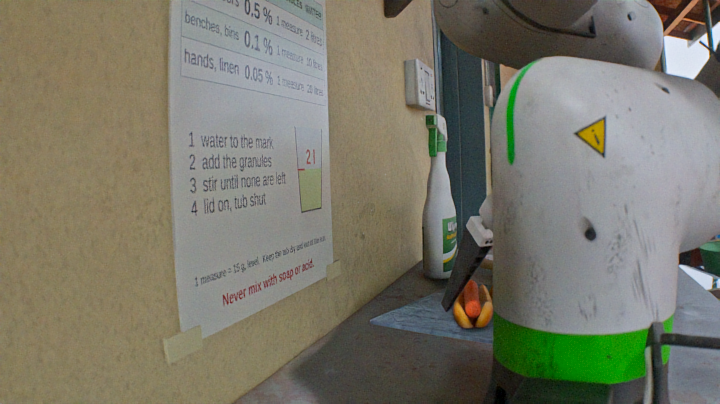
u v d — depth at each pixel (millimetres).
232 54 451
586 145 275
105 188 314
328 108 665
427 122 888
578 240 280
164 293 367
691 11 4886
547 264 292
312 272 603
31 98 253
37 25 253
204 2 409
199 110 407
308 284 592
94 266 302
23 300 245
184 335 380
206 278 412
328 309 654
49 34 263
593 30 381
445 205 909
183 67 386
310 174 603
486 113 2420
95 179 305
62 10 271
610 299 274
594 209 275
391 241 917
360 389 462
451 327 619
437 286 855
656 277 275
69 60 281
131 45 335
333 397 446
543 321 295
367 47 813
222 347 435
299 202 576
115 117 322
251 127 483
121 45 325
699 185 293
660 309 279
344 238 710
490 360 514
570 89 284
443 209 903
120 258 325
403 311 701
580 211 279
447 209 909
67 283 279
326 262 642
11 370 230
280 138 536
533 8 344
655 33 411
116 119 323
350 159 736
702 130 297
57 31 269
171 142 374
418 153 1115
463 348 556
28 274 250
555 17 348
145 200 351
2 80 232
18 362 236
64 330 273
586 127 275
